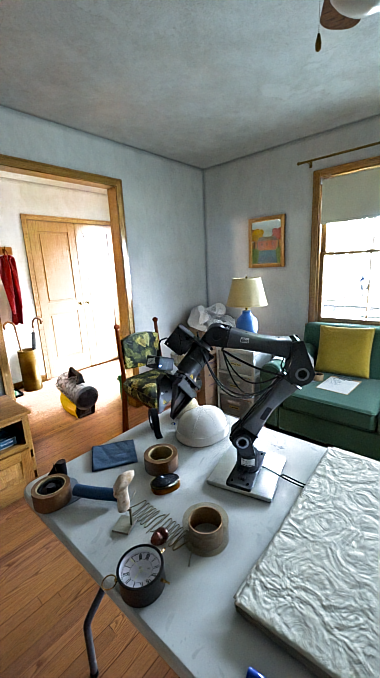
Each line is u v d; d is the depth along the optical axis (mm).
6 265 3432
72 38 1425
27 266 3688
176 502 846
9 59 1543
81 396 2926
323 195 2693
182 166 3223
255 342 825
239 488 863
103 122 2248
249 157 3083
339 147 2557
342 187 2585
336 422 2070
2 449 1862
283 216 2947
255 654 509
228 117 2269
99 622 1225
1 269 3413
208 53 1573
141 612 579
